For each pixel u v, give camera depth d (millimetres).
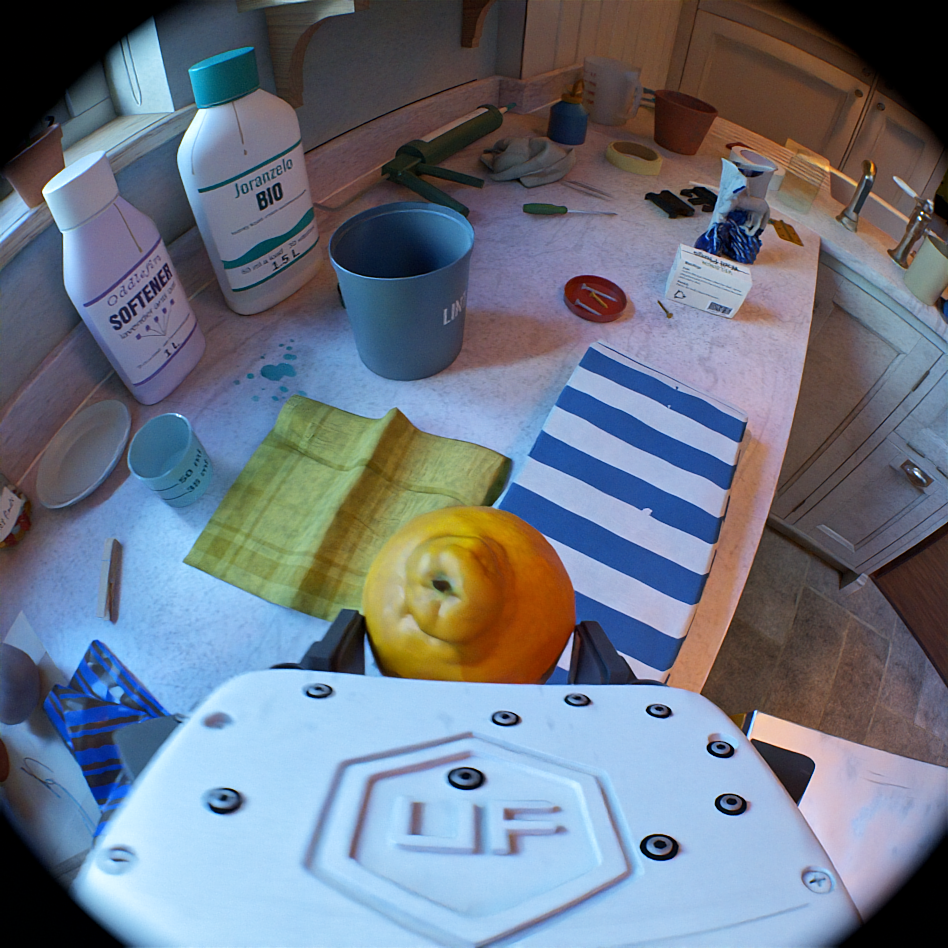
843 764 308
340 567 364
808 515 1228
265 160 363
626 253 569
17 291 309
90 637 327
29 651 311
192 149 312
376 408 441
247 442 421
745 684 1201
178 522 382
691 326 512
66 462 399
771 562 1373
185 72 323
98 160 236
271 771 59
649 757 68
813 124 1203
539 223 590
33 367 371
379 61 533
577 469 369
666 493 365
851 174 1250
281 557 369
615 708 83
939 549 1046
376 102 591
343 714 76
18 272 299
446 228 408
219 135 311
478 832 52
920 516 951
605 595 326
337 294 513
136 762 77
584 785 61
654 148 759
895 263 679
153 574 359
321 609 348
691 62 1277
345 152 587
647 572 334
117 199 281
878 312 711
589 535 345
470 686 90
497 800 58
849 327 788
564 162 631
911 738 1076
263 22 347
